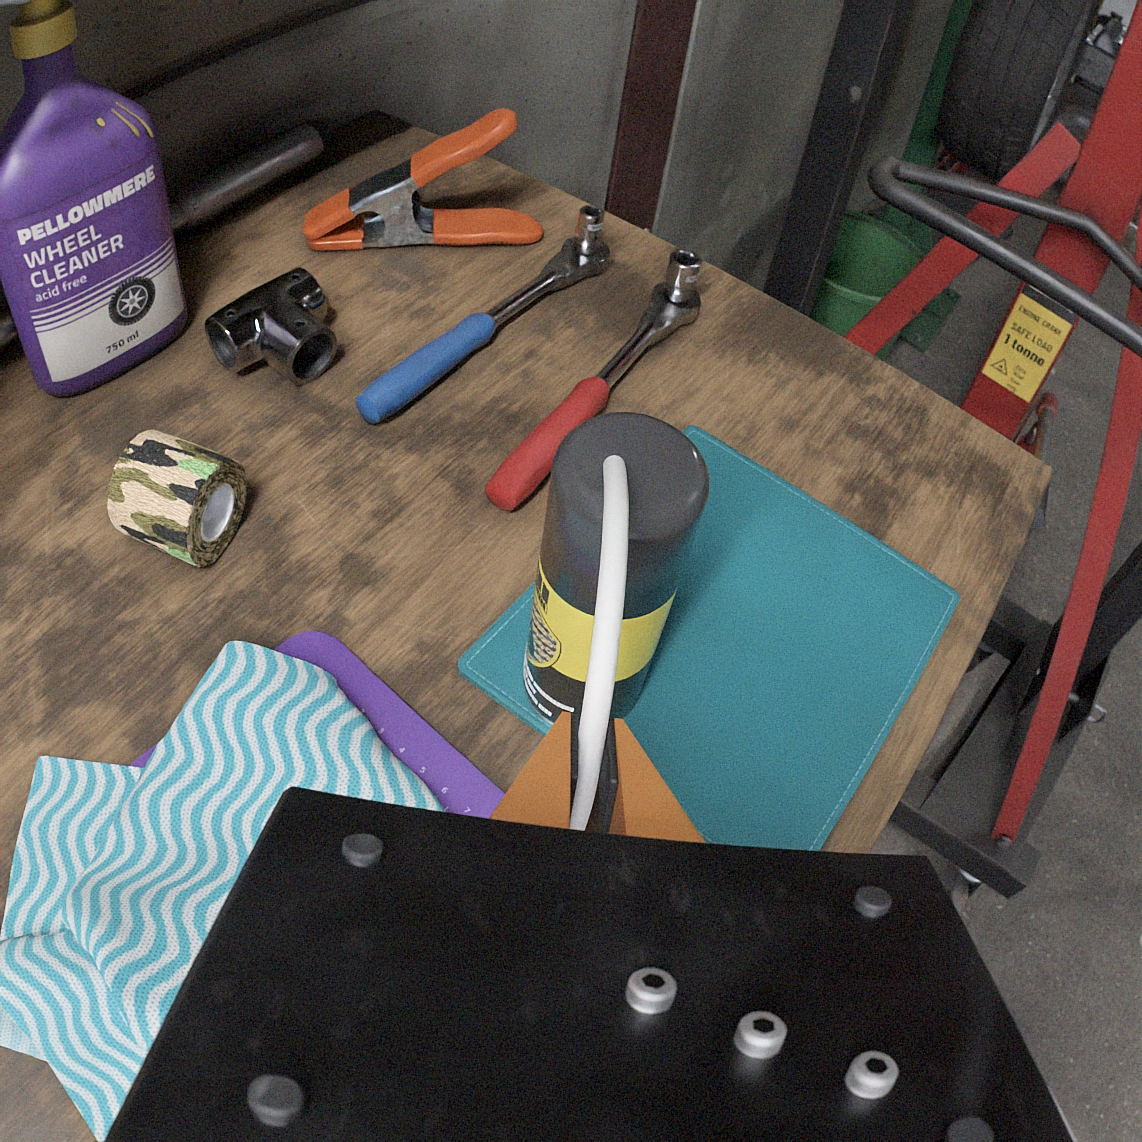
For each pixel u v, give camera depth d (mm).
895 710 424
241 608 427
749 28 1211
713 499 491
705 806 387
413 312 564
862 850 384
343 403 512
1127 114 609
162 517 404
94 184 412
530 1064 94
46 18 339
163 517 404
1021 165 711
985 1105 88
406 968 107
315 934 110
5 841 340
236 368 506
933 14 1958
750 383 555
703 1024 103
